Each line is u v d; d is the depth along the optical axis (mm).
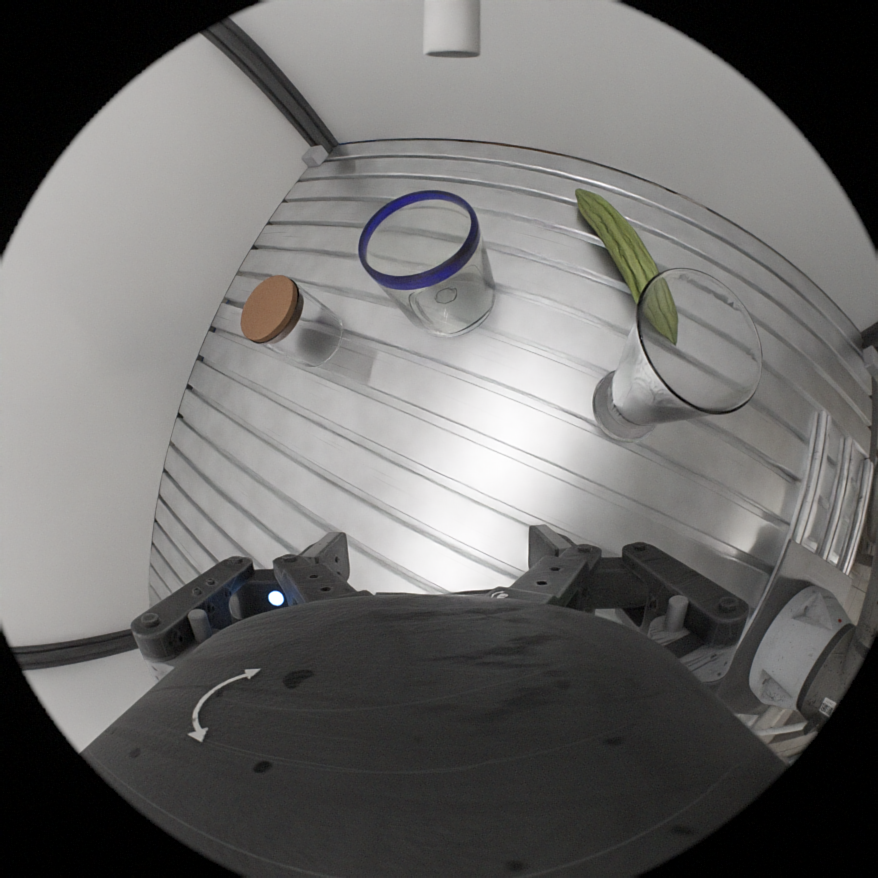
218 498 368
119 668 287
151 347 328
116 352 277
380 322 327
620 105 176
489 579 277
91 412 265
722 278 238
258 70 180
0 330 83
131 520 367
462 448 294
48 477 208
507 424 286
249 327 262
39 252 101
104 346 256
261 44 138
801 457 200
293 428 343
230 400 376
